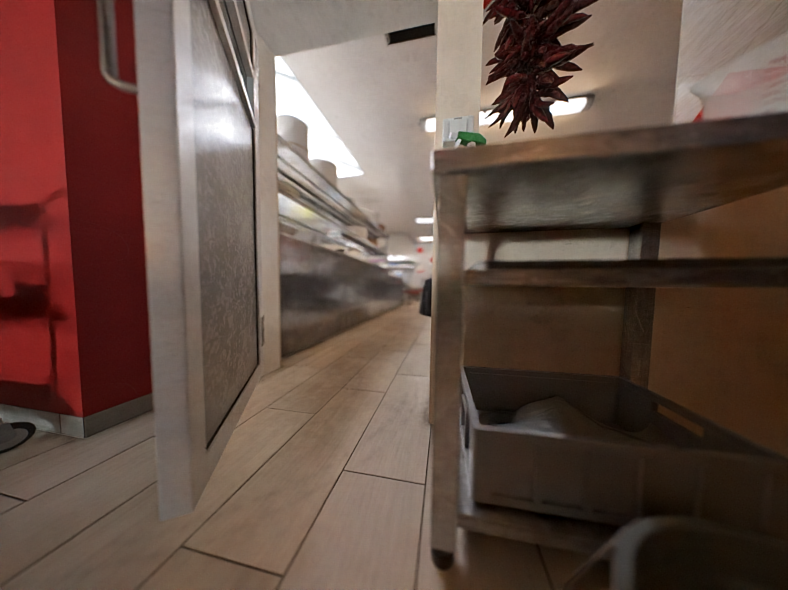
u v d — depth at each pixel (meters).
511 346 0.693
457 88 0.683
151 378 0.820
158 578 0.352
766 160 0.287
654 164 0.298
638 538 0.234
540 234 0.661
